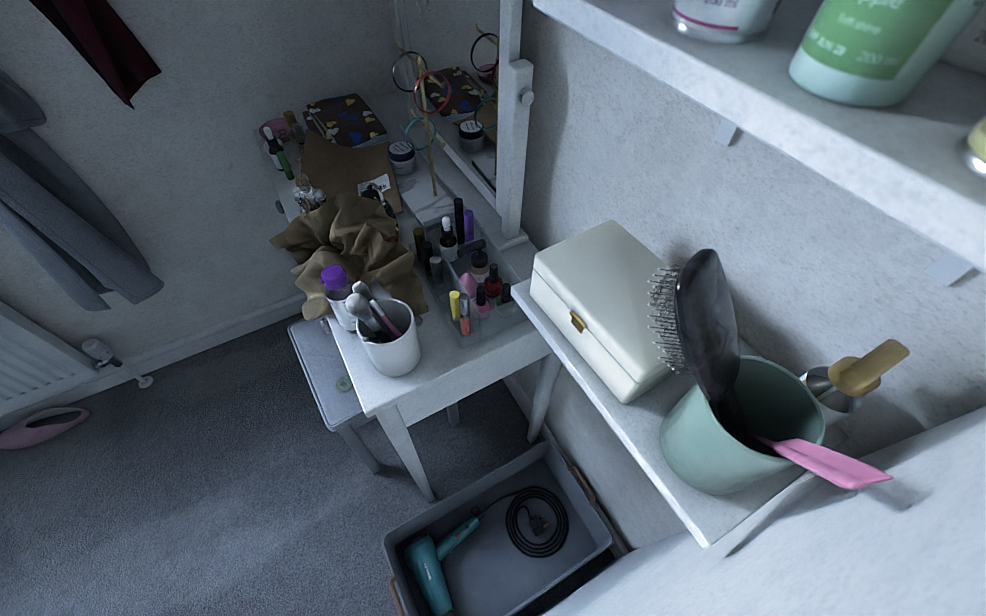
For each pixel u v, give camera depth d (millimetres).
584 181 642
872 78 164
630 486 933
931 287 316
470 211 722
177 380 1495
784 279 417
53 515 1232
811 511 336
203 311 1461
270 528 1209
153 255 1235
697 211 478
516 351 757
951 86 185
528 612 1089
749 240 435
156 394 1462
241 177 1200
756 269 441
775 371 350
